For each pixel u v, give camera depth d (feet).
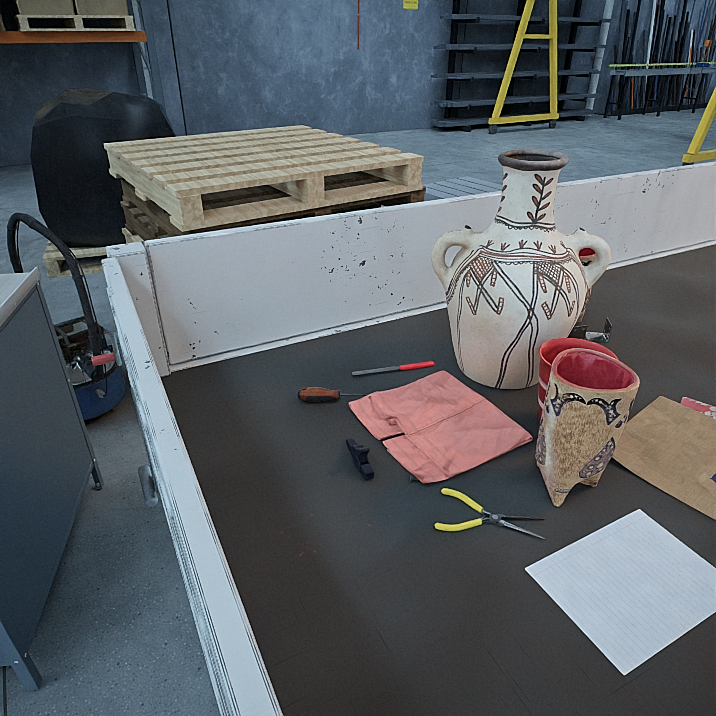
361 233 3.690
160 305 3.283
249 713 0.967
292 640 1.935
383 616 2.017
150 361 1.995
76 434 6.270
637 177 4.686
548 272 2.871
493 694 1.779
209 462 2.732
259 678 1.020
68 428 6.050
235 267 3.390
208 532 1.317
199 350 3.541
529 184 2.807
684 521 2.414
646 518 2.426
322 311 3.839
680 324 4.050
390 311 4.120
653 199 4.918
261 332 3.691
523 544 2.304
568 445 2.291
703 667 1.855
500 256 2.928
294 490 2.569
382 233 3.767
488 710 1.737
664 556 2.250
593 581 2.146
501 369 3.181
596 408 2.178
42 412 5.422
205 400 3.189
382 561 2.227
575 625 1.988
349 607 2.048
